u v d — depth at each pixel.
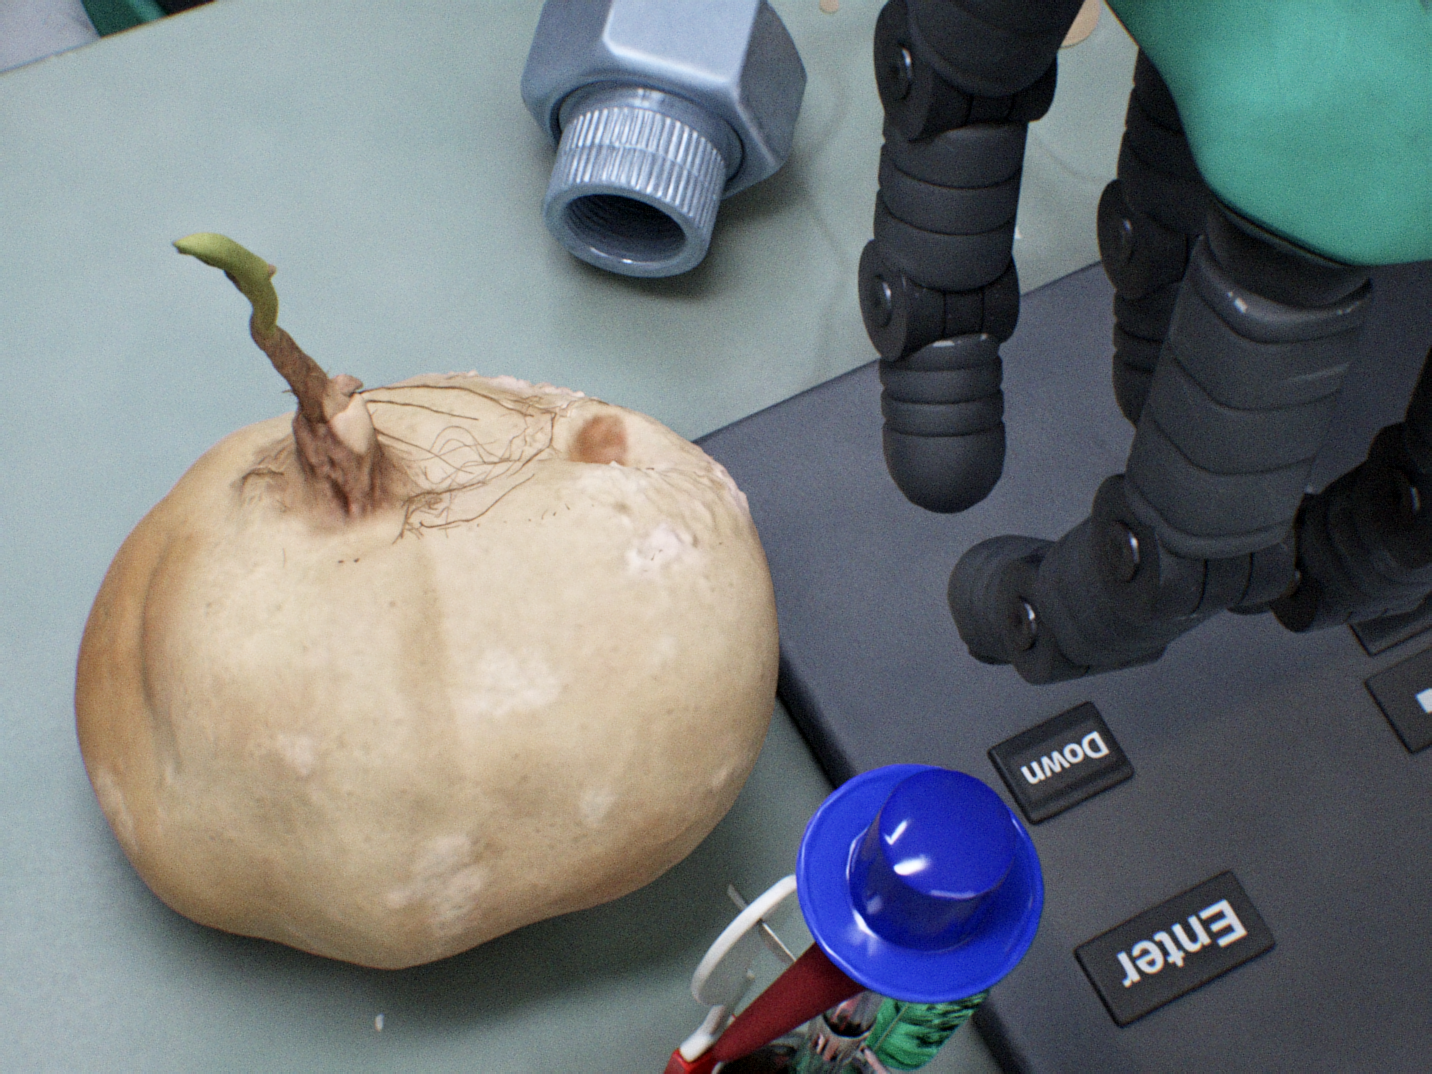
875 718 0.715
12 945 0.686
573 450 0.649
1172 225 0.499
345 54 0.777
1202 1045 0.697
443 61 0.780
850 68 0.795
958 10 0.454
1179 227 0.499
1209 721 0.726
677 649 0.625
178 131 0.763
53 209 0.751
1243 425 0.411
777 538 0.728
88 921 0.690
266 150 0.765
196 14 0.776
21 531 0.721
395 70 0.777
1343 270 0.396
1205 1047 0.697
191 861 0.644
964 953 0.540
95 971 0.686
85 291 0.745
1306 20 0.377
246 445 0.657
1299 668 0.733
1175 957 0.701
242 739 0.625
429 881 0.631
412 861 0.627
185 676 0.632
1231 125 0.384
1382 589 0.462
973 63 0.459
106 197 0.754
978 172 0.475
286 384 0.743
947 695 0.719
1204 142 0.388
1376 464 0.452
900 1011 0.640
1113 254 0.509
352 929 0.640
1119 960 0.700
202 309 0.747
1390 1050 0.702
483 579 0.627
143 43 0.771
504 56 0.783
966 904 0.524
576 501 0.631
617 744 0.624
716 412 0.755
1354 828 0.721
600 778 0.626
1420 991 0.708
